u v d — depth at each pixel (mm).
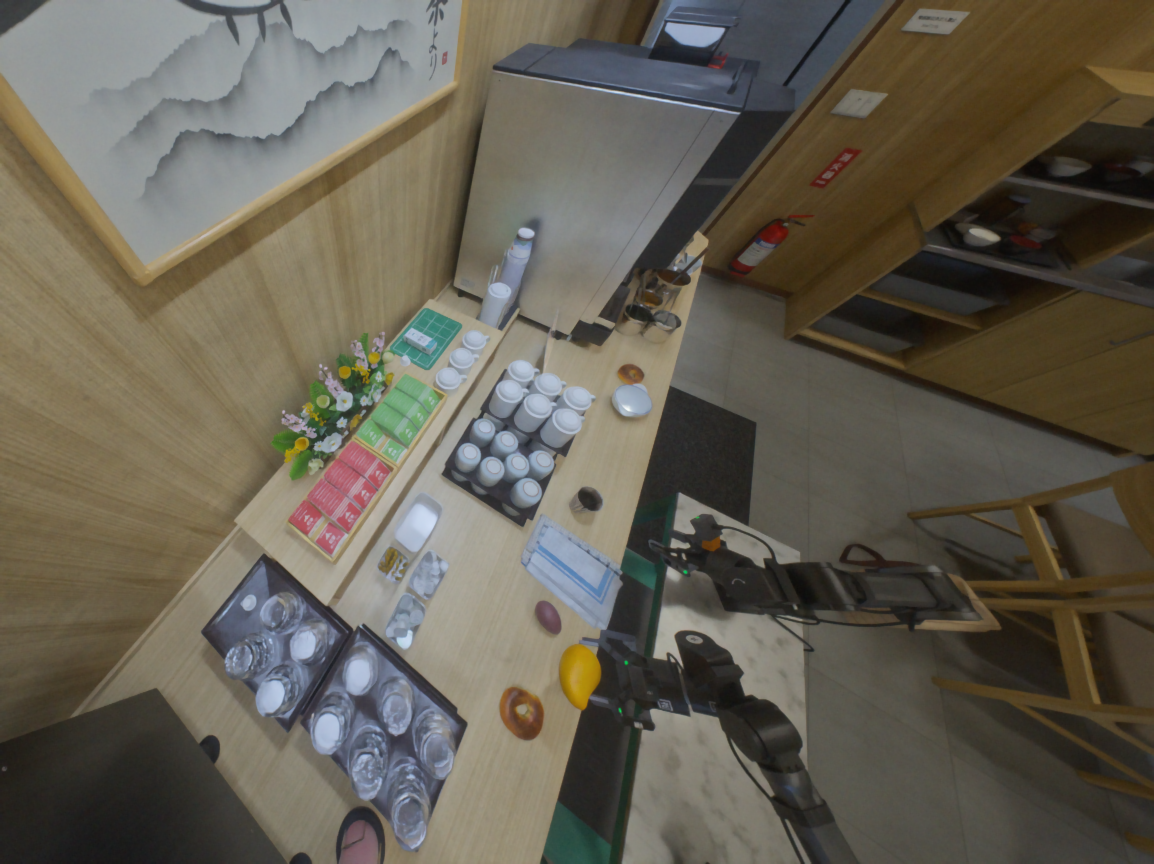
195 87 446
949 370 2156
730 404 2266
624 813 766
